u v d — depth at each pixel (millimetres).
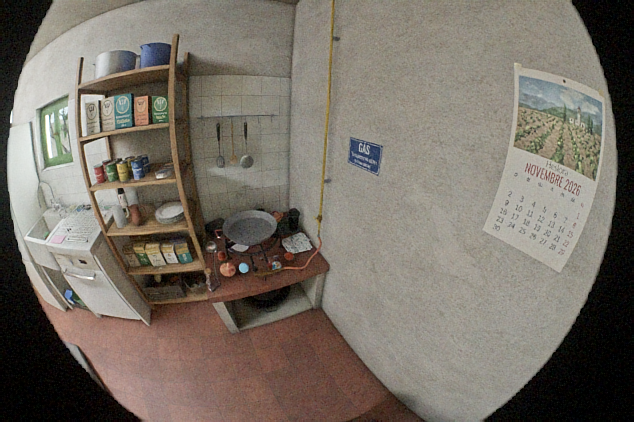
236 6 975
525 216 219
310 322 1121
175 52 640
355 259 843
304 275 994
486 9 209
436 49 392
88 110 470
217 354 717
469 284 335
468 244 362
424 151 495
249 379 590
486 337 210
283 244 1230
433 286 450
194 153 1167
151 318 764
